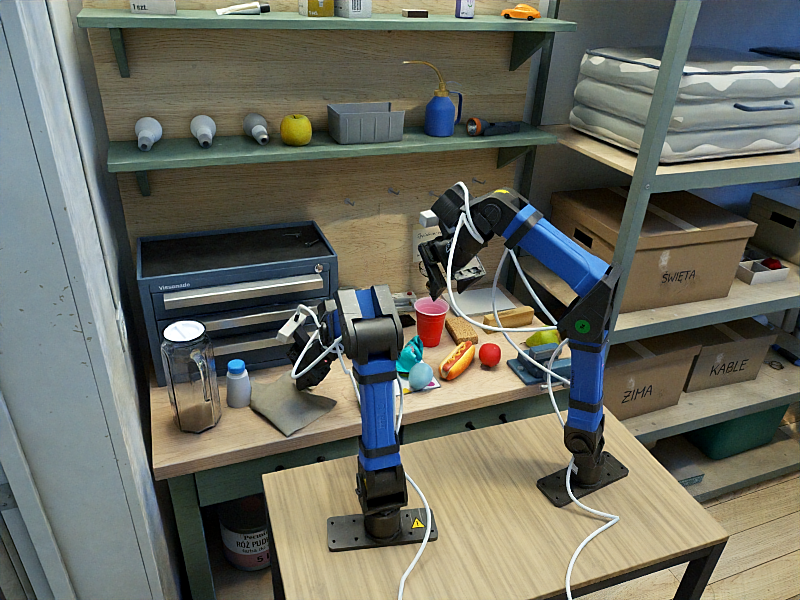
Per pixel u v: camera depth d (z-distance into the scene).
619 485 1.224
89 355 0.882
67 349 0.866
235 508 1.832
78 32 1.307
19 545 1.000
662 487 1.224
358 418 1.403
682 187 1.467
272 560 1.297
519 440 1.327
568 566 1.053
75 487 0.984
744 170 1.515
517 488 1.205
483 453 1.287
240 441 1.320
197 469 1.285
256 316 1.431
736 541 2.219
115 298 1.261
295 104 1.509
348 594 0.989
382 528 1.053
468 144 1.535
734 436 2.394
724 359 2.106
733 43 1.950
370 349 0.967
